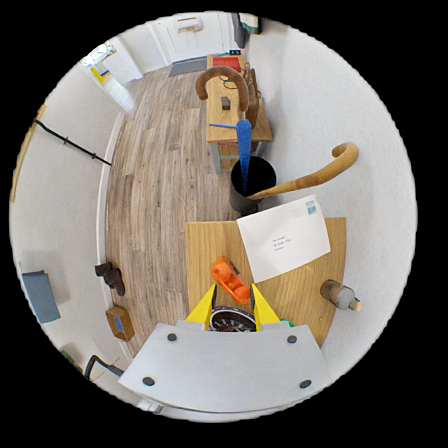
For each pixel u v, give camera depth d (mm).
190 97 1162
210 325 146
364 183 144
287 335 59
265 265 212
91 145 893
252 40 366
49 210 530
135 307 1046
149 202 1101
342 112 145
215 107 600
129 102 1276
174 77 1236
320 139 254
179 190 1080
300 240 209
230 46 985
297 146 381
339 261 196
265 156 765
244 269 217
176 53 1078
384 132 58
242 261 218
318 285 198
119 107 1118
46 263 449
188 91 1176
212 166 1067
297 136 366
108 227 1135
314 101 221
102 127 974
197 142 1100
